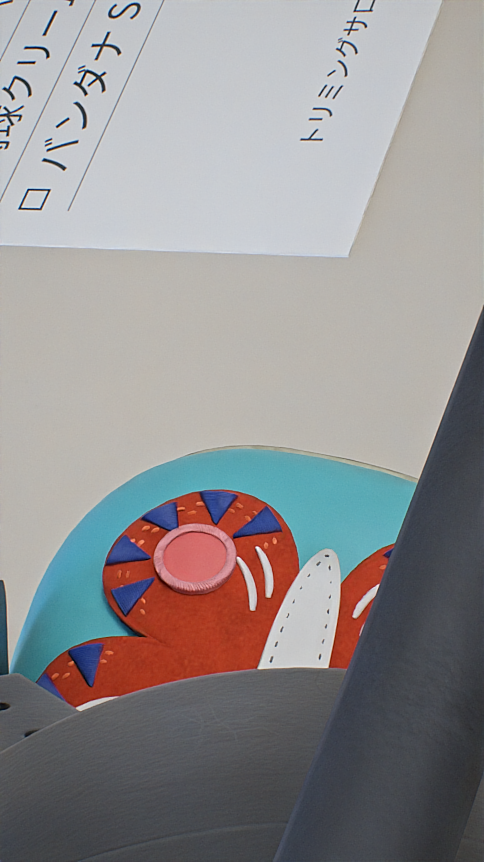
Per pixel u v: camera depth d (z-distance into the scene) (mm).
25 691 206
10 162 433
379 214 392
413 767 56
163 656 258
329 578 263
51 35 452
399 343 373
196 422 378
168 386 385
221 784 125
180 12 442
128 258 407
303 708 137
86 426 387
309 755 129
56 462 384
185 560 265
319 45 422
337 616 260
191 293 397
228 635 259
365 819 55
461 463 63
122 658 259
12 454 389
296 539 270
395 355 372
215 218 405
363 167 399
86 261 411
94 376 393
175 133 422
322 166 403
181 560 265
